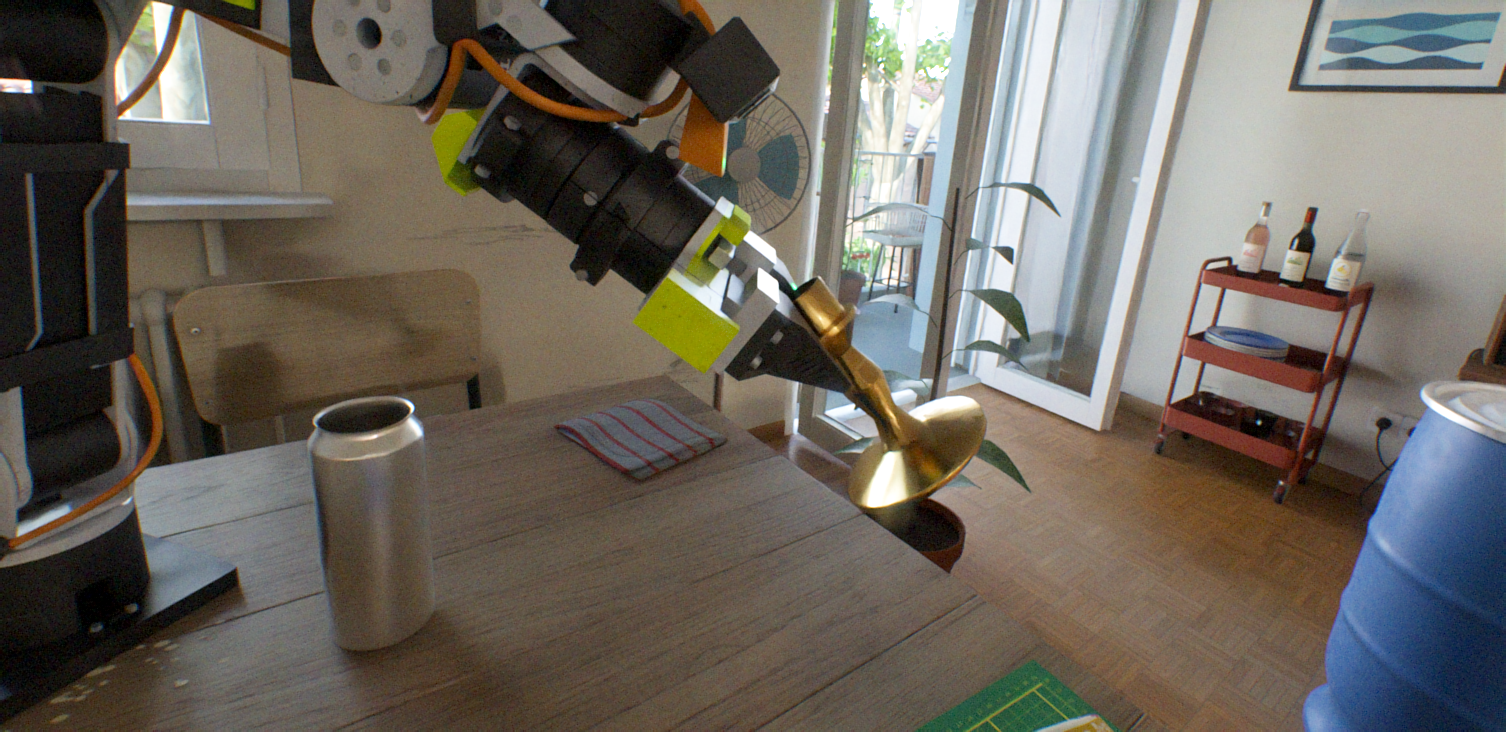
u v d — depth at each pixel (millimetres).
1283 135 2481
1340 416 2432
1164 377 2902
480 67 304
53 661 412
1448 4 2105
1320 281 2404
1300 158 2447
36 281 371
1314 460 2434
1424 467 1168
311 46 282
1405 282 2256
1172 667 1523
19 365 374
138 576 471
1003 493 2214
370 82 277
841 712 444
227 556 538
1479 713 1071
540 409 844
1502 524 1041
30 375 380
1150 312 2921
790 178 1689
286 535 569
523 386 1802
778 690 457
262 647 455
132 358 438
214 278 1340
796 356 302
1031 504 2161
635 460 726
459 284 1146
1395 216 2259
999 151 3087
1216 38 2619
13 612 412
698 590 546
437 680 441
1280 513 2242
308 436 1517
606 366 1943
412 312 1100
